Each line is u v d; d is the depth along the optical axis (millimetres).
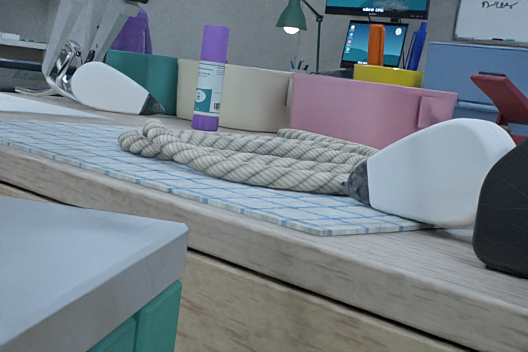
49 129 568
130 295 212
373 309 286
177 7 3917
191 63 844
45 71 888
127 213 380
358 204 401
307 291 313
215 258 347
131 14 870
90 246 216
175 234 249
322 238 318
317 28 4336
